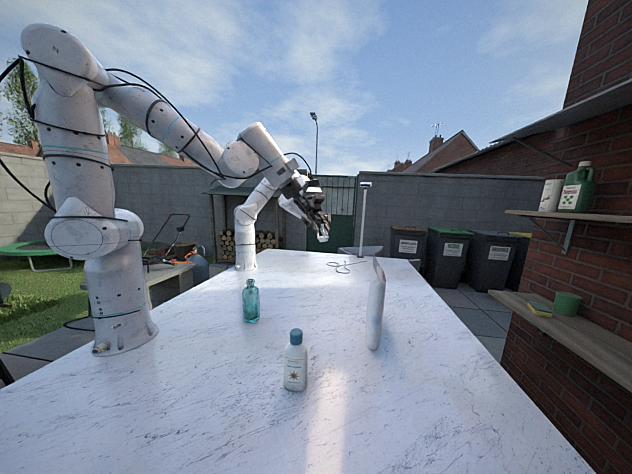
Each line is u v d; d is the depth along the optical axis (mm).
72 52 425
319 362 606
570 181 952
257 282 1154
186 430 415
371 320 650
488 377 581
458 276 3150
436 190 3497
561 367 1073
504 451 405
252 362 594
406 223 3665
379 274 674
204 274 2887
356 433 424
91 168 484
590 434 926
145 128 569
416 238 3080
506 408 493
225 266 3750
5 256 3474
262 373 559
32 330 1835
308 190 900
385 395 512
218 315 818
